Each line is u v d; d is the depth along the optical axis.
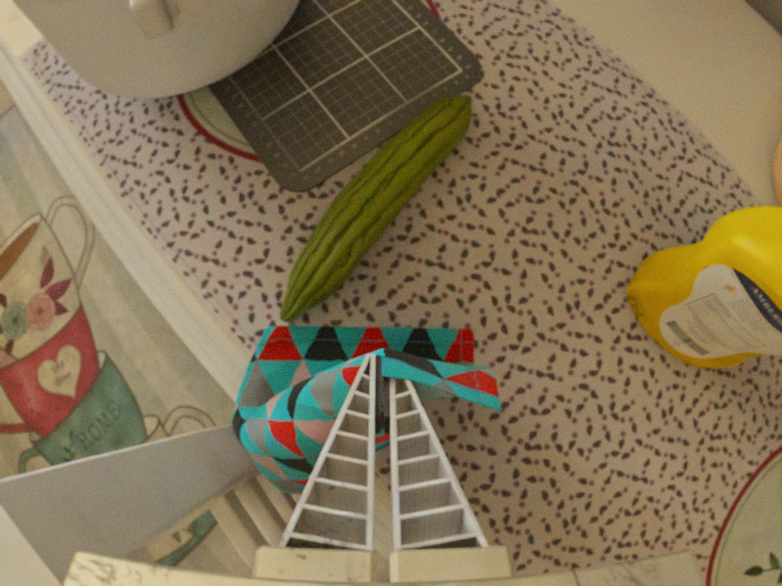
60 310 1.078
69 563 0.166
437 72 0.385
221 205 0.362
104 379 1.054
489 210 0.368
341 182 0.368
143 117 0.374
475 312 0.353
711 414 0.344
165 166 0.366
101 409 1.040
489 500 0.329
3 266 1.092
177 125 0.373
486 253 0.361
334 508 0.145
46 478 0.192
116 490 0.227
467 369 0.211
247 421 0.306
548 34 0.401
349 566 0.114
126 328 1.078
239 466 0.363
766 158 0.390
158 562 0.979
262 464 0.316
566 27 0.403
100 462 0.233
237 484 0.344
